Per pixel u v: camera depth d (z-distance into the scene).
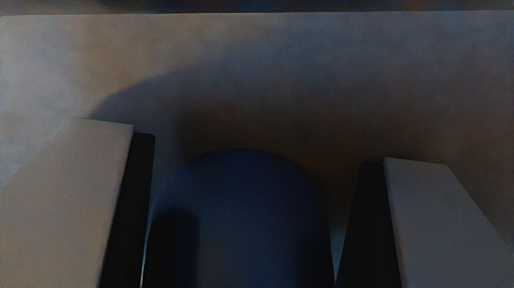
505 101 0.099
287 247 0.092
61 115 0.100
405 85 0.098
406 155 0.103
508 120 0.101
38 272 0.077
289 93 0.099
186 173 0.101
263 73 0.098
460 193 0.095
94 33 0.095
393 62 0.097
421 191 0.094
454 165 0.103
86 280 0.077
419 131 0.101
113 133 0.096
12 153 0.102
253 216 0.094
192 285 0.087
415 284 0.082
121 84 0.098
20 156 0.102
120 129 0.096
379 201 0.094
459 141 0.102
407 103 0.100
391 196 0.093
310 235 0.096
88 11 0.051
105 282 0.080
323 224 0.100
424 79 0.098
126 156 0.093
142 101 0.099
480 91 0.099
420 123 0.101
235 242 0.091
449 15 0.095
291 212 0.096
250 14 0.094
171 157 0.103
